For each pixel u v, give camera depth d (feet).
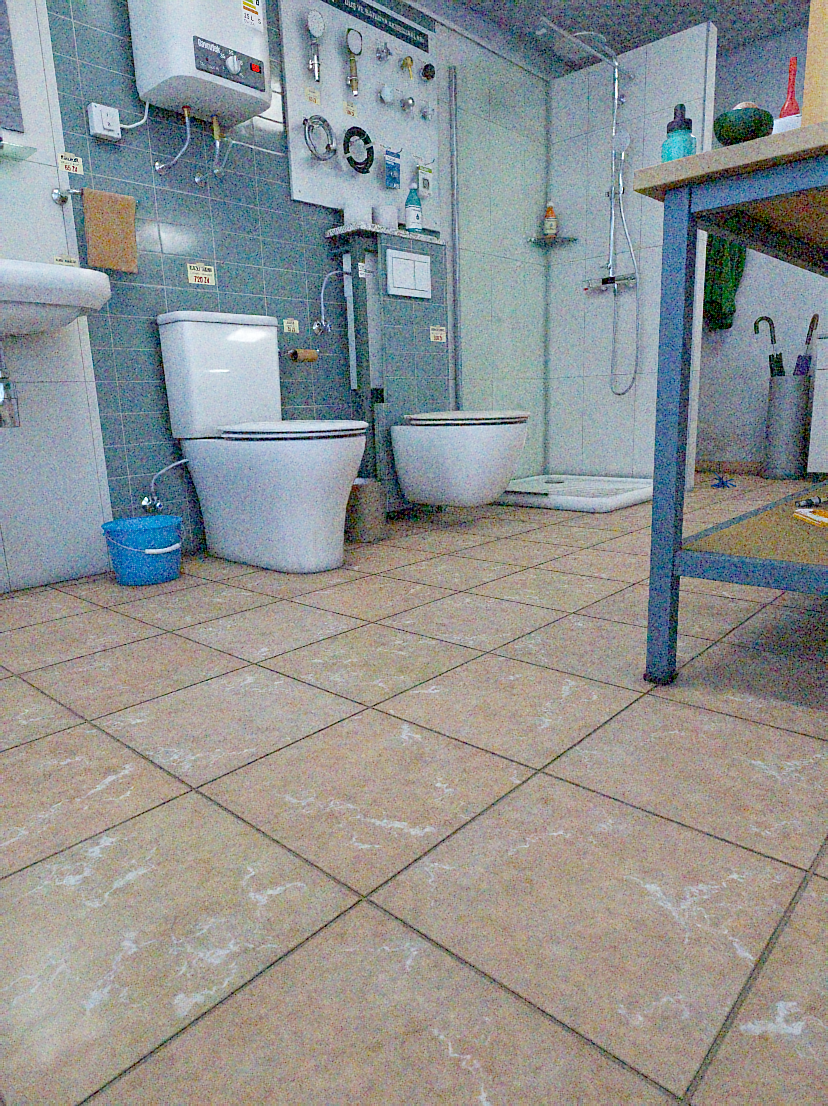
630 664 4.432
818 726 3.535
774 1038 1.851
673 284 3.651
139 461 7.623
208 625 5.552
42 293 5.441
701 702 3.856
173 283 7.658
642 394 11.987
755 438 13.922
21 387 6.685
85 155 6.848
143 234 7.354
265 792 3.122
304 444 6.545
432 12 9.904
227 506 7.575
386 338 9.221
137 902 2.454
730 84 13.090
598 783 3.093
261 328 7.837
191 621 5.675
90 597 6.529
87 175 6.884
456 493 8.936
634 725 3.619
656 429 3.852
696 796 2.966
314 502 6.877
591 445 12.802
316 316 9.122
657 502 3.925
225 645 5.072
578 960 2.130
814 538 4.128
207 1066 1.833
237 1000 2.033
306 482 6.733
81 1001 2.050
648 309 11.655
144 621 5.722
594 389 12.562
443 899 2.412
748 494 11.312
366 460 9.363
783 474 12.892
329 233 9.009
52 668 4.742
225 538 7.789
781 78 12.537
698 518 9.371
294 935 2.273
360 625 5.410
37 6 6.398
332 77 8.778
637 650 4.667
